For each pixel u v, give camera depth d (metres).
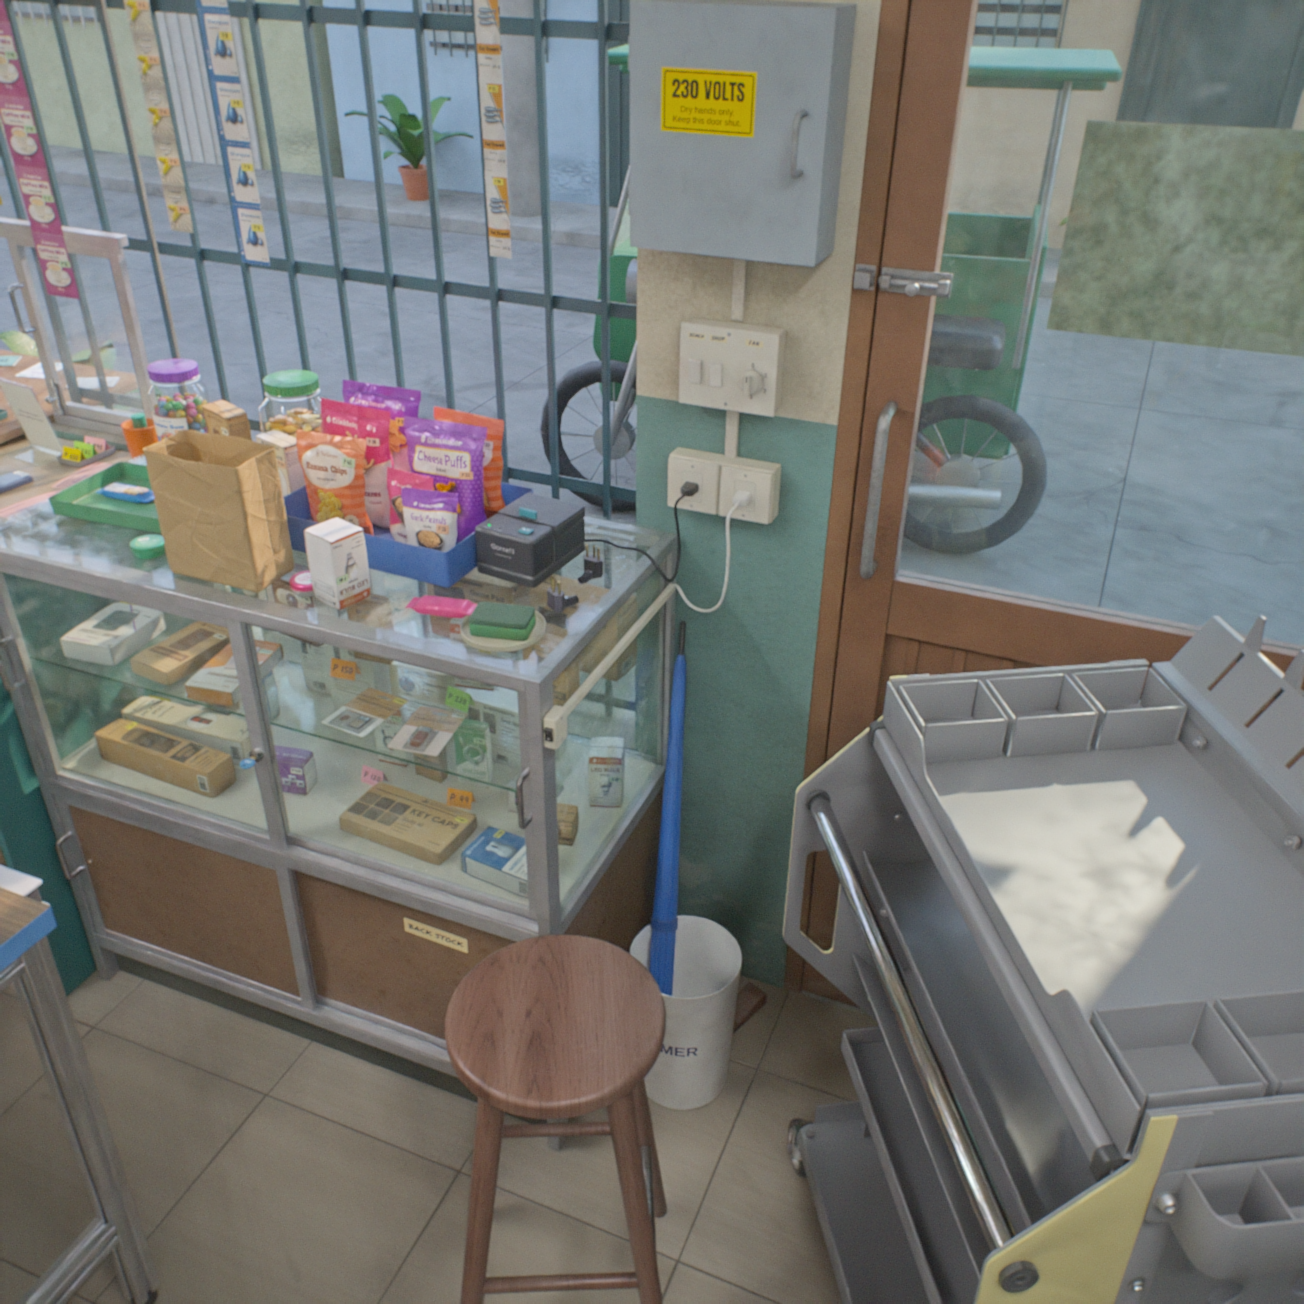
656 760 2.223
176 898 2.188
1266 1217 0.990
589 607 1.966
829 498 1.854
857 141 1.593
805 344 1.752
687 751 2.212
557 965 1.604
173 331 2.208
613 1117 1.496
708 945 2.180
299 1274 1.900
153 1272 1.842
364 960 2.089
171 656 2.011
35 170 2.054
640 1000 1.552
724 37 1.505
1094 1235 1.025
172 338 2.322
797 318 1.738
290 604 2.080
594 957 1.615
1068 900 1.246
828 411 1.787
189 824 2.050
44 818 2.222
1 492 2.203
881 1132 1.716
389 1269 1.907
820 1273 1.910
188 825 2.052
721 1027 2.074
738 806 2.227
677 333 1.822
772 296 1.737
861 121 1.580
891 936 1.743
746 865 2.291
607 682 2.310
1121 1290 1.076
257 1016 2.319
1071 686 1.501
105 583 1.830
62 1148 2.089
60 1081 1.583
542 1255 1.928
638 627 1.871
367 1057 2.238
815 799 1.569
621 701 2.336
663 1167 2.064
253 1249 1.934
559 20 1.760
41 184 2.061
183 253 2.228
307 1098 2.177
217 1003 2.353
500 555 1.790
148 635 2.101
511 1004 1.546
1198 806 1.384
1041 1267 1.039
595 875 1.959
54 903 2.291
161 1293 1.875
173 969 2.297
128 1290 1.834
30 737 2.106
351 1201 2.005
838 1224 1.847
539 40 1.773
